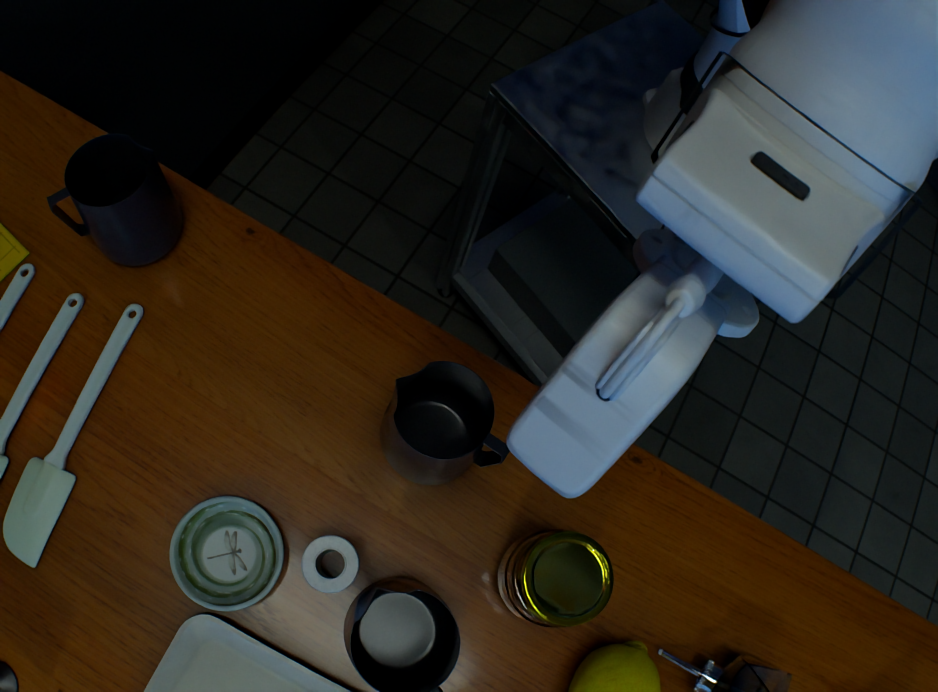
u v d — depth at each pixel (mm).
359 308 636
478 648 551
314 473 581
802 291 177
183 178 657
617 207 898
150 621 521
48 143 650
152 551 539
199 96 1386
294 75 1722
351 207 1683
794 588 603
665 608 582
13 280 590
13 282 589
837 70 186
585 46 991
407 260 1655
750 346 1711
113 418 571
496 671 546
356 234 1660
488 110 987
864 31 176
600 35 1004
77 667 498
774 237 176
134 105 1201
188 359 598
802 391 1691
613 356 208
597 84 967
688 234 188
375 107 1794
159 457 566
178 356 597
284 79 1686
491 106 974
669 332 192
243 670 516
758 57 205
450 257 1462
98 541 535
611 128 942
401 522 577
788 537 619
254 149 1702
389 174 1729
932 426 1718
